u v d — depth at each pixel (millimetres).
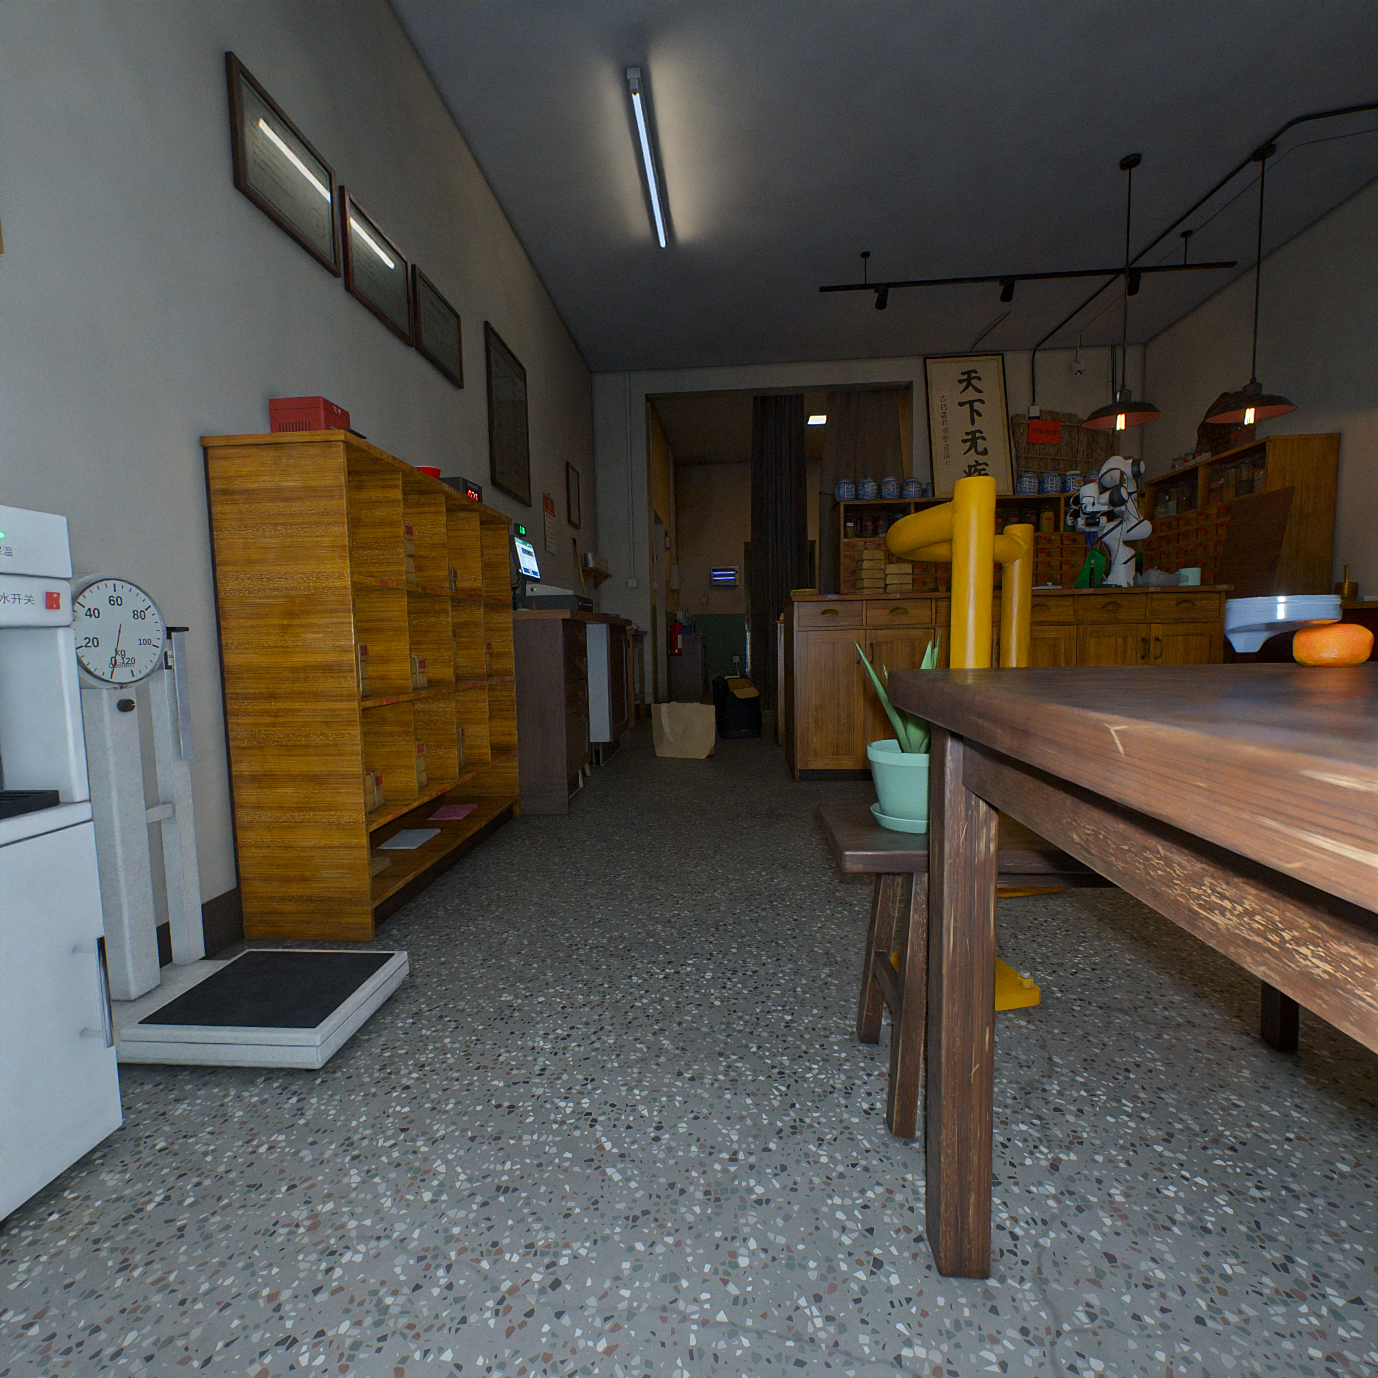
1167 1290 767
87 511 1346
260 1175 961
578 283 4644
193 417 1615
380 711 1972
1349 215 3887
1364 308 3803
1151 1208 876
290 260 1979
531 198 3743
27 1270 821
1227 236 4245
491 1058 1220
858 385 6092
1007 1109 1063
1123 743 328
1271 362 4463
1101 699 421
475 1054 1233
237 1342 731
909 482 5692
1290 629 588
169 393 1547
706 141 3340
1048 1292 767
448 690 2188
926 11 2666
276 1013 1231
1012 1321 736
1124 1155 965
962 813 739
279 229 1933
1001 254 4395
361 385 2350
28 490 1234
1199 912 359
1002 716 476
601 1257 822
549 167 3501
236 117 1739
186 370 1596
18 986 892
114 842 1300
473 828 2383
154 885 1488
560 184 3633
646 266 4450
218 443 1626
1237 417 3763
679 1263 812
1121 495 3342
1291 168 3626
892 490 5689
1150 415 3661
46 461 1267
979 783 683
